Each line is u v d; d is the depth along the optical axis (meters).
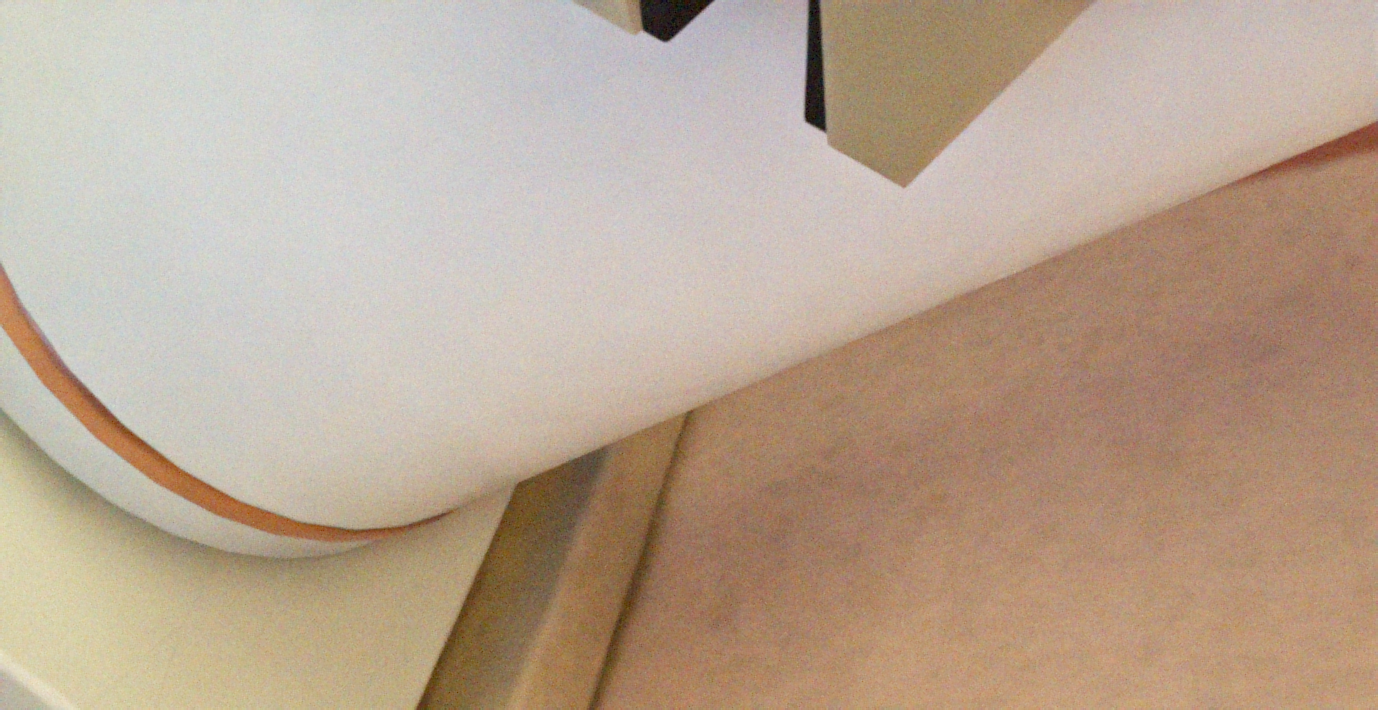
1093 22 0.094
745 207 0.110
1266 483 0.158
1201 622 0.149
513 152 0.110
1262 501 0.156
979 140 0.103
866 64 0.059
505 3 0.103
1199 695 0.142
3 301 0.139
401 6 0.107
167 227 0.127
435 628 0.192
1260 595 0.147
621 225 0.113
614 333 0.125
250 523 0.156
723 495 0.232
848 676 0.178
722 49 0.100
